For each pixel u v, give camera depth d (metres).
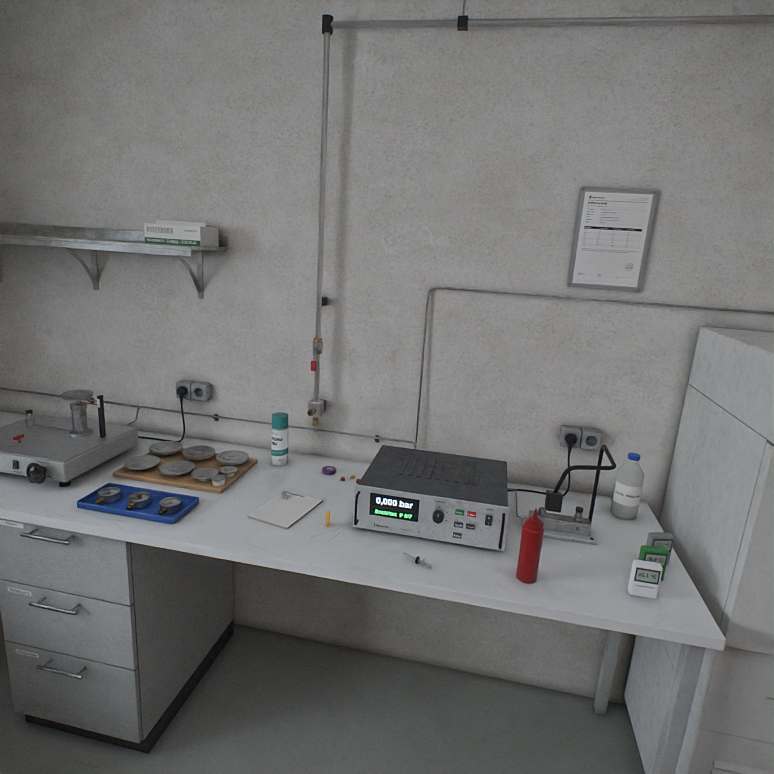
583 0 1.672
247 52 1.913
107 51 2.015
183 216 2.104
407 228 1.940
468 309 1.962
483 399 2.028
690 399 1.808
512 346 1.961
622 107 1.717
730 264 1.756
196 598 2.077
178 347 2.242
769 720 1.438
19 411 2.488
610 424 1.953
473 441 2.074
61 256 2.256
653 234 1.782
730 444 1.480
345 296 2.045
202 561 2.092
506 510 1.542
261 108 1.948
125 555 1.631
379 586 1.438
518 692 2.227
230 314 2.159
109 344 2.306
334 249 2.012
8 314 2.377
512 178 1.831
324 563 1.479
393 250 1.968
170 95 2.005
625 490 1.817
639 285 1.815
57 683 1.819
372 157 1.908
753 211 1.709
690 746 1.518
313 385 2.157
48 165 2.172
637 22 1.601
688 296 1.804
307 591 2.391
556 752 1.969
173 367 2.268
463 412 2.056
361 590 2.333
